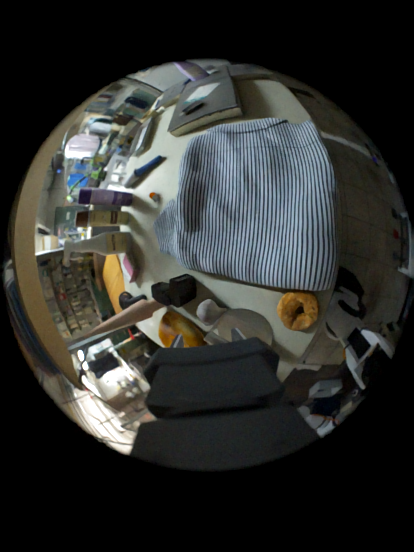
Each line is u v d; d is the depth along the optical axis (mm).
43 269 896
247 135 166
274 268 173
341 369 573
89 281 1705
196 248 243
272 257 177
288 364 215
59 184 1806
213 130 187
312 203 120
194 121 189
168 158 292
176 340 134
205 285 299
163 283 345
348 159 326
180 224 240
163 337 394
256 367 62
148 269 411
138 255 434
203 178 223
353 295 435
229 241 220
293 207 150
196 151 211
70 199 710
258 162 171
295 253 143
